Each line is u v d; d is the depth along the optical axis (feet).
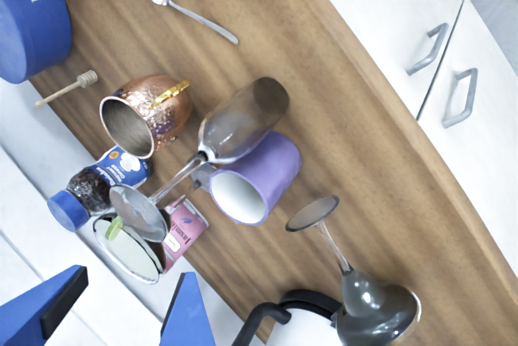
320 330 1.835
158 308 2.378
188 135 1.788
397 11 1.655
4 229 1.853
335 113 1.289
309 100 1.314
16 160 2.153
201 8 1.329
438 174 1.237
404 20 1.668
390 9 1.607
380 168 1.322
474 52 2.330
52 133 2.348
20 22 1.528
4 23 1.559
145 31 1.540
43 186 2.205
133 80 1.470
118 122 1.604
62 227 2.047
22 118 2.255
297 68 1.266
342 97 1.240
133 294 2.165
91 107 2.105
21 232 1.902
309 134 1.400
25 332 0.310
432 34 1.791
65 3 1.699
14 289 1.915
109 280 2.104
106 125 1.540
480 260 1.314
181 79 1.592
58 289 0.373
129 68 1.731
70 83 2.081
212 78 1.495
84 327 2.069
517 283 1.384
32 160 2.214
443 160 1.302
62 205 1.725
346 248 1.659
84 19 1.700
